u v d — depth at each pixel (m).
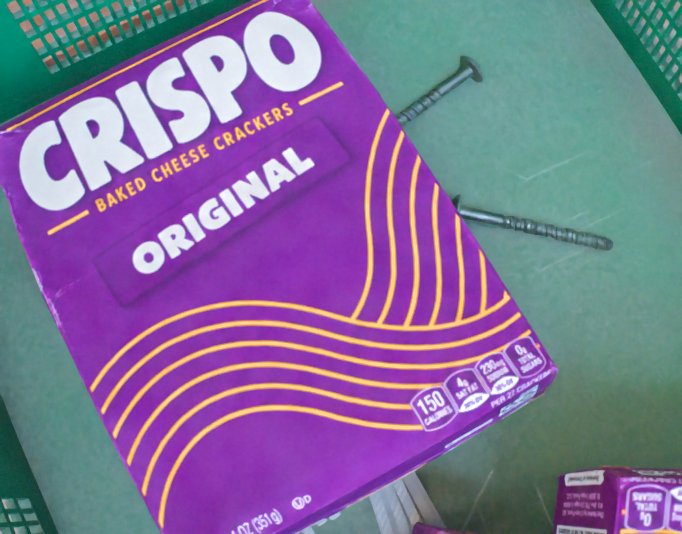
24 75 0.408
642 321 0.400
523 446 0.385
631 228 0.414
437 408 0.299
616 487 0.249
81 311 0.321
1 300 0.407
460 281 0.320
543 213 0.417
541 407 0.390
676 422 0.386
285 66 0.353
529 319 0.402
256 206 0.335
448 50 0.443
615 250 0.411
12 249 0.415
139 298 0.322
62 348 0.400
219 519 0.288
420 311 0.314
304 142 0.345
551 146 0.427
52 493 0.380
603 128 0.430
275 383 0.304
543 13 0.450
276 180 0.339
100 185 0.338
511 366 0.307
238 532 0.287
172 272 0.326
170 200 0.337
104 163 0.340
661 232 0.413
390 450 0.297
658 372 0.393
